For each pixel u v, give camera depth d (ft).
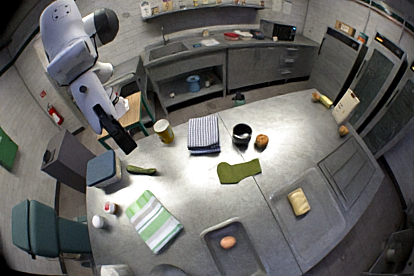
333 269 2.587
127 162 2.046
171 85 7.180
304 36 7.237
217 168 1.971
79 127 6.313
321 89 6.051
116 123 0.677
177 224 1.487
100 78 1.908
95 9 2.389
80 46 0.281
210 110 6.833
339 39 3.612
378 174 1.675
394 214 2.850
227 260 1.296
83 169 3.472
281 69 6.964
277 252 1.308
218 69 7.097
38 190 2.558
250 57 5.756
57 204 3.645
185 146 2.196
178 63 4.854
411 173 2.476
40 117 3.429
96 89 0.486
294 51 6.108
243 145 2.181
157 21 4.458
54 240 0.678
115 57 4.827
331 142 2.163
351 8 2.795
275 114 2.547
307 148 2.113
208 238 1.437
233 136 2.066
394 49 1.407
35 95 2.728
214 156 2.088
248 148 2.148
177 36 5.503
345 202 1.534
